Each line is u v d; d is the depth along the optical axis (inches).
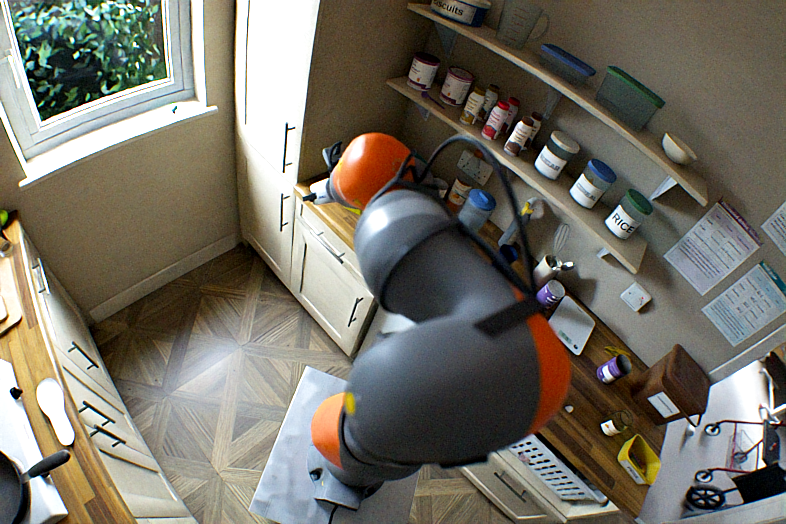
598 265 48.28
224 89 54.59
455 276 14.47
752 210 28.75
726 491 56.61
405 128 62.58
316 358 74.49
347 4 35.39
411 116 60.28
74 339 45.01
